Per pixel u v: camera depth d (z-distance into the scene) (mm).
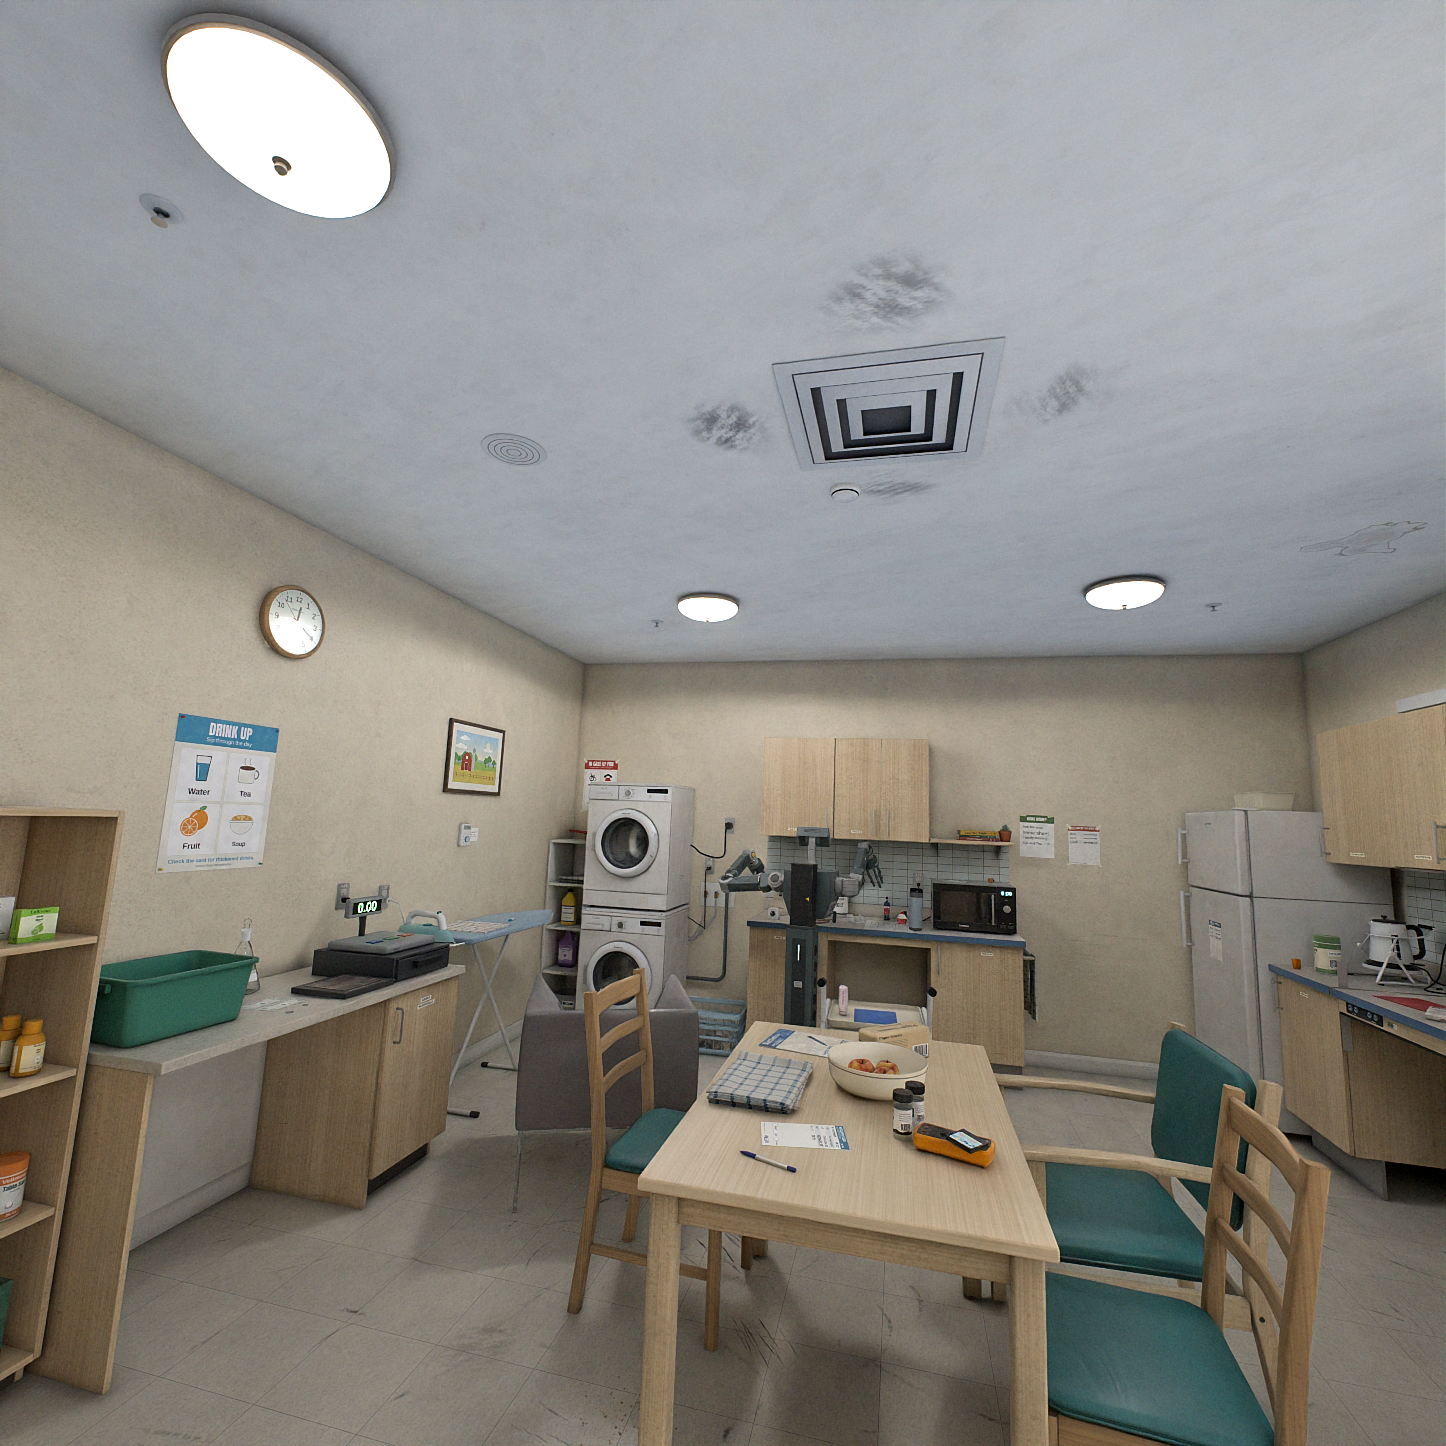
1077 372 1848
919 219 1401
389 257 1551
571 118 1224
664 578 3578
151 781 2418
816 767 4814
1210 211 1357
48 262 1606
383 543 3251
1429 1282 2451
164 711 2459
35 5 1081
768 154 1276
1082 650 4669
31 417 2080
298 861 3009
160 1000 2032
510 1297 2193
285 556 2938
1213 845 4086
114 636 2302
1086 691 4795
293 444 2381
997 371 1847
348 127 1187
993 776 4857
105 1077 1914
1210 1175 1742
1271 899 3731
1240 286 1538
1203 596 3529
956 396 1960
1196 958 4313
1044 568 3237
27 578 2072
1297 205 1337
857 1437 1742
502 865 4549
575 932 5395
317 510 2912
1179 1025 2279
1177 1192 3002
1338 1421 1847
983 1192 1455
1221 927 3979
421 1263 2339
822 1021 2897
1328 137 1205
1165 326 1668
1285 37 1058
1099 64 1105
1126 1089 2301
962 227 1415
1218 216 1367
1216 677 4620
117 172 1366
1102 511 2640
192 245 1540
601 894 4756
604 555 3292
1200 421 2044
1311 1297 1230
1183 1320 1535
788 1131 1702
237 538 2725
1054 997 4575
